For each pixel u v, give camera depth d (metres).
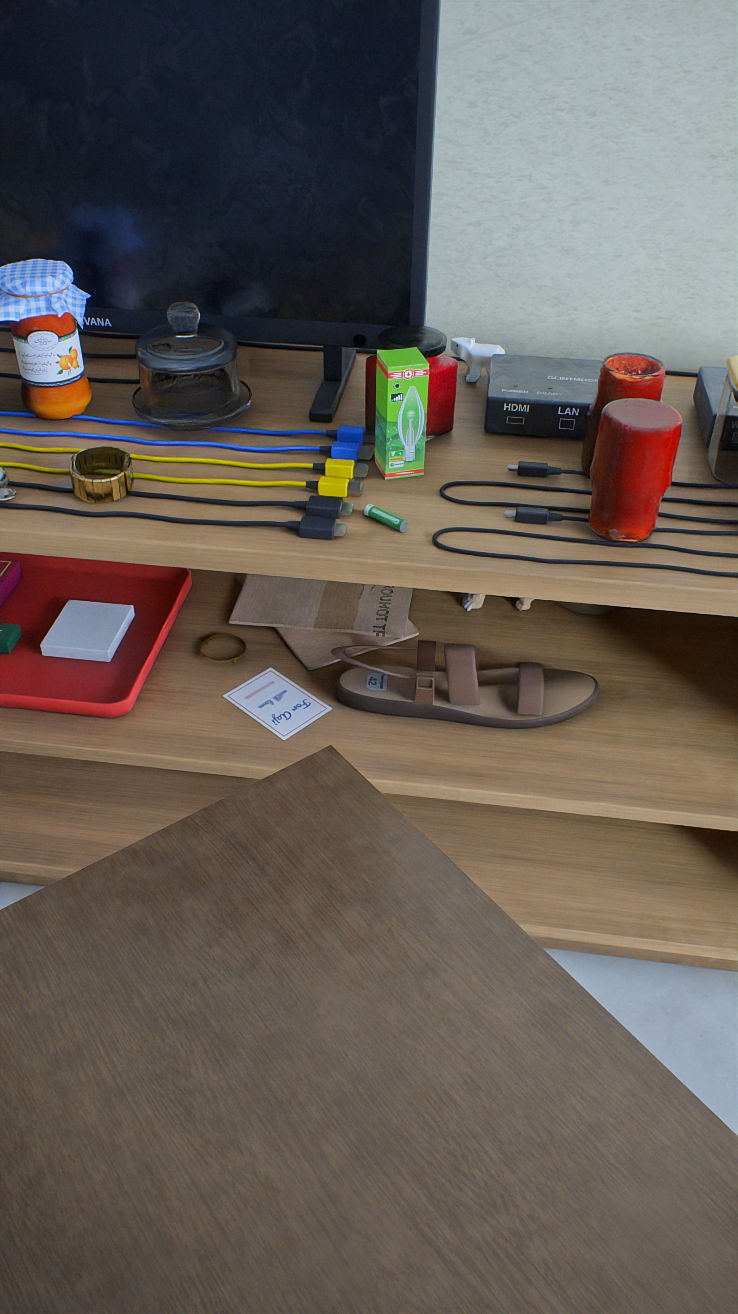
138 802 1.257
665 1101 0.583
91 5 0.895
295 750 1.045
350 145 0.935
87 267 1.040
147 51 0.911
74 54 0.920
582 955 1.181
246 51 0.900
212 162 0.961
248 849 0.727
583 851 1.203
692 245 1.088
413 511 0.893
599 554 0.841
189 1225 0.527
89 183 0.988
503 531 0.863
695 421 1.043
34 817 1.235
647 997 1.138
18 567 1.265
